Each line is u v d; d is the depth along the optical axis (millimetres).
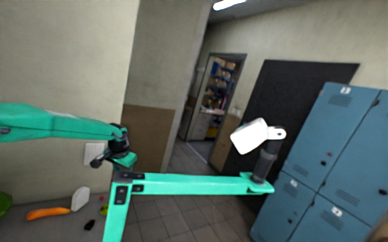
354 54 1572
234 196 2488
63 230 651
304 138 1433
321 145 1328
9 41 525
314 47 1850
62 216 701
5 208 592
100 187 856
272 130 345
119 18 624
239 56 2762
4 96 567
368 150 1117
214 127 4694
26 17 522
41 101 614
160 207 1959
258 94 2351
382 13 1451
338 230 1213
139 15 1577
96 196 833
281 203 1552
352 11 1617
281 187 1563
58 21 555
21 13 515
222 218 2029
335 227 1225
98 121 465
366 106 1141
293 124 1923
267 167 365
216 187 344
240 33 2798
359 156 1149
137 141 2070
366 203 1109
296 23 2037
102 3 587
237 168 2565
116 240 321
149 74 1827
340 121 1244
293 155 1496
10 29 517
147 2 1567
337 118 1260
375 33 1475
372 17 1500
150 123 2058
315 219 1328
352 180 1169
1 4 492
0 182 656
